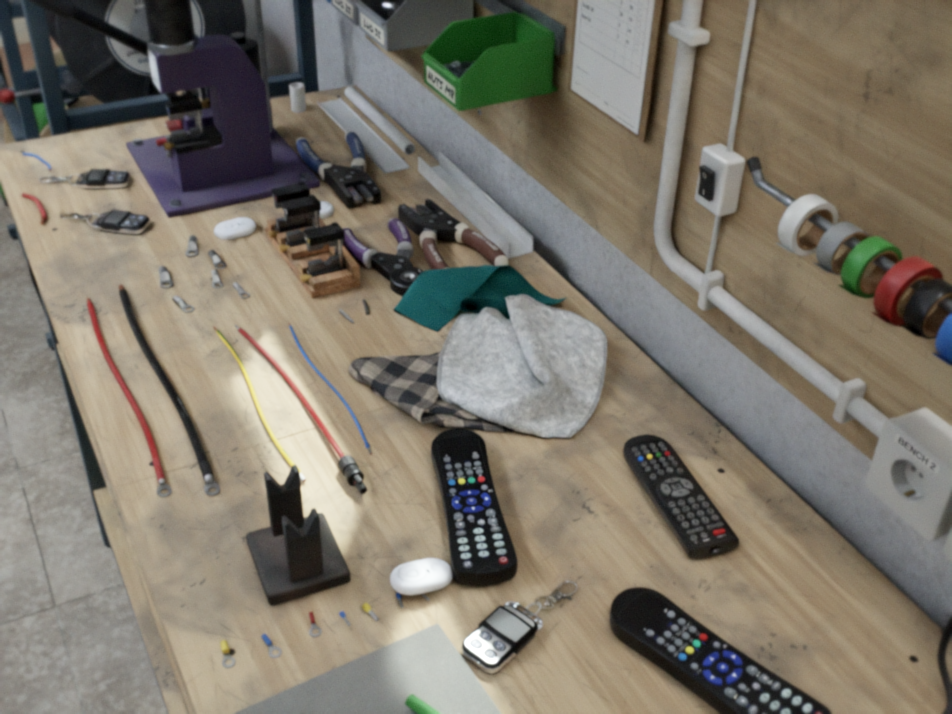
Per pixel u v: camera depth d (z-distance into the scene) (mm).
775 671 976
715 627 1015
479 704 935
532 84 1406
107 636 2111
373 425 1239
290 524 985
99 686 2018
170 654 1430
